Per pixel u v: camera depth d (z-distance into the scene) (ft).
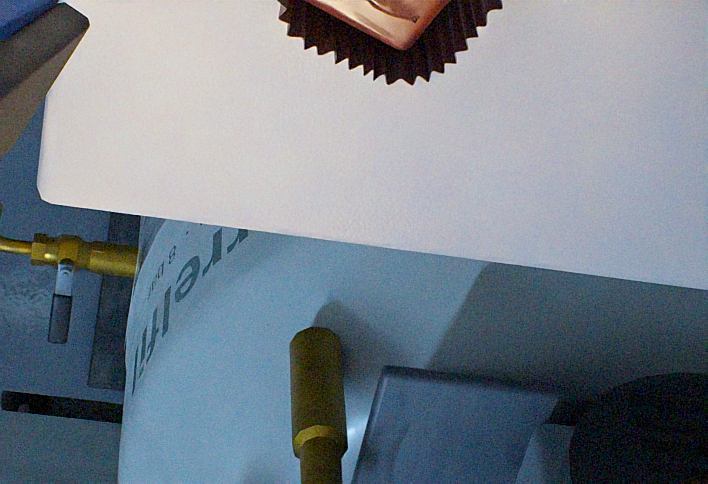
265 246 2.457
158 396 2.540
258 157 0.984
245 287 2.445
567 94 0.968
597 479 1.820
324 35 0.888
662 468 1.833
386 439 2.130
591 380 2.268
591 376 2.268
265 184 0.996
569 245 1.031
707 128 0.986
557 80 0.962
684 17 0.942
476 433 2.131
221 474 2.421
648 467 1.830
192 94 0.957
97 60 0.942
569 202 1.013
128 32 0.932
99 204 1.000
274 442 2.361
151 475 2.567
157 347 2.586
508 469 2.170
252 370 2.402
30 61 0.243
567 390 2.114
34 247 3.028
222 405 2.430
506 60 0.953
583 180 1.004
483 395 2.094
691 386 1.960
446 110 0.971
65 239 3.038
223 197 1.000
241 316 2.436
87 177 0.987
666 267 1.045
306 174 0.993
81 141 0.973
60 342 3.107
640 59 0.956
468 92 0.964
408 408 2.101
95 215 3.851
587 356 2.265
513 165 0.995
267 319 2.407
